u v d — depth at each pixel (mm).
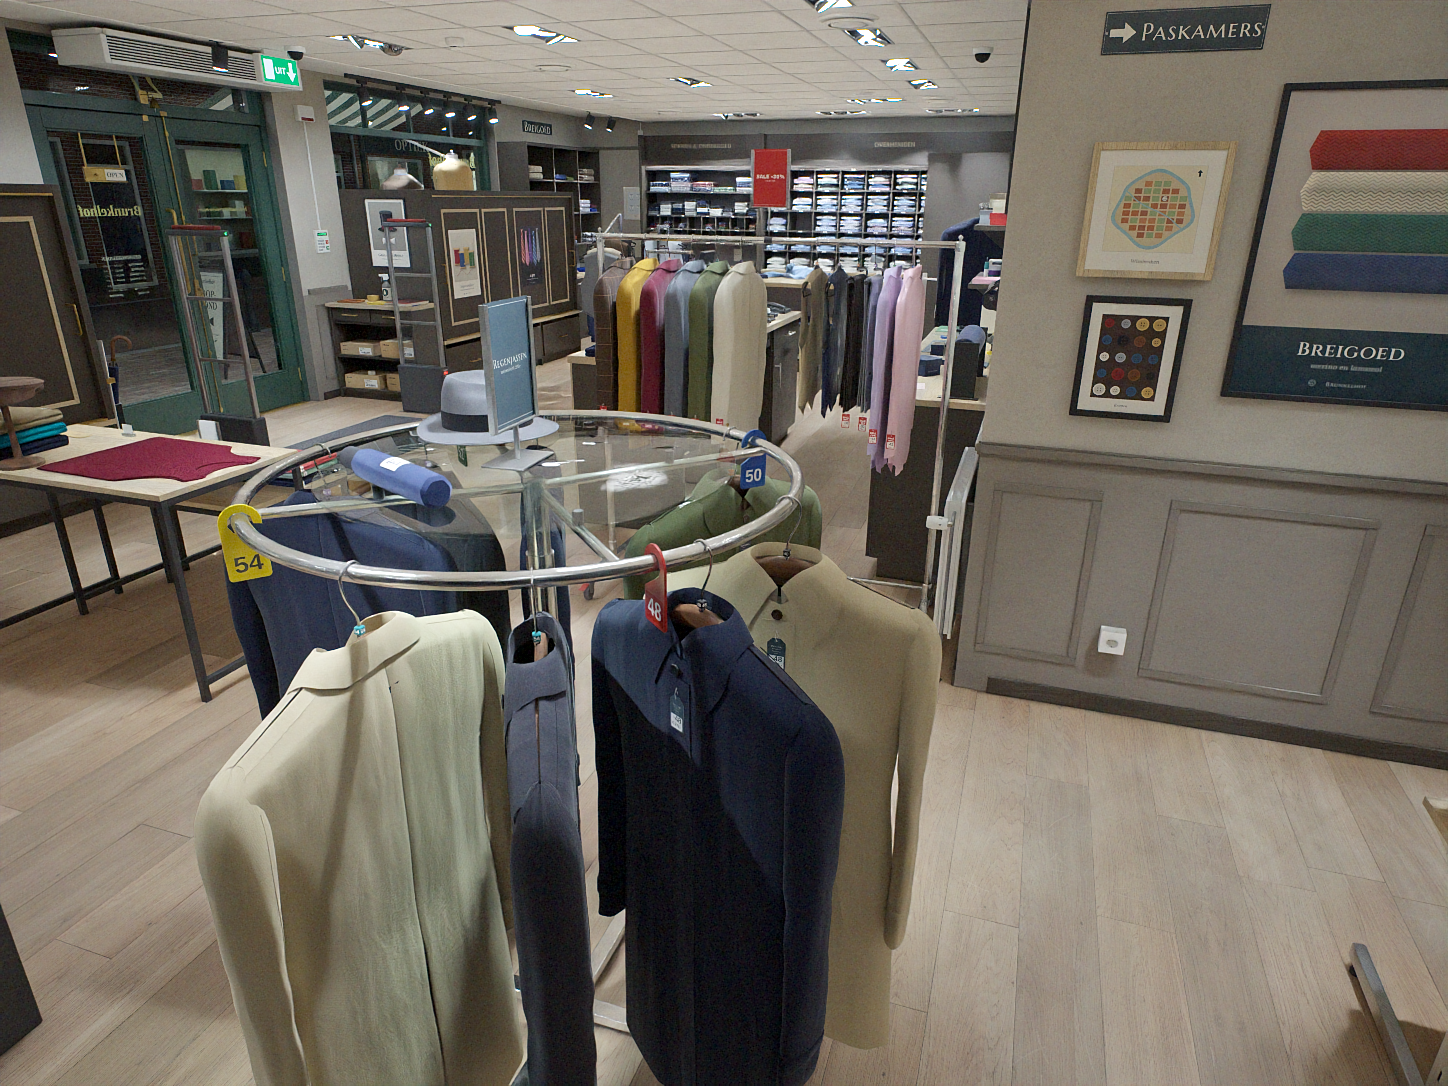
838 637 1453
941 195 8067
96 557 4569
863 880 1622
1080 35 2605
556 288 9918
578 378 4813
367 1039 1284
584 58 6117
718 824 1323
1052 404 2975
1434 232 2488
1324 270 2600
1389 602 2849
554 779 1026
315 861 1133
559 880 996
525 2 4347
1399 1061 1888
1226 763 2982
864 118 10548
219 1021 2021
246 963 1063
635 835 1545
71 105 5799
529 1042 1106
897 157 10316
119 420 5634
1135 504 2998
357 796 1184
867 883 1622
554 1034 1081
